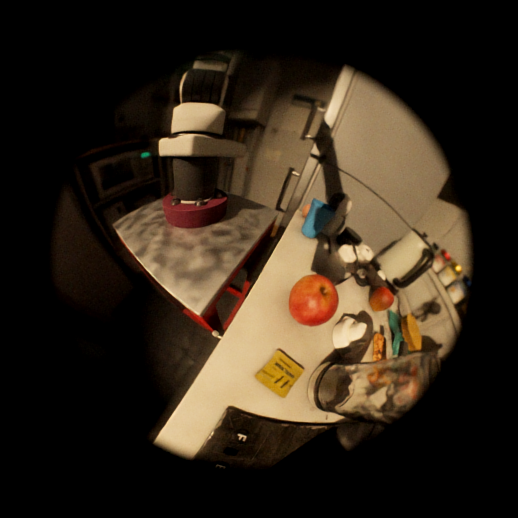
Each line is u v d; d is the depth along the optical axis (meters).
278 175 1.020
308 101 0.416
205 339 0.719
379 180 0.256
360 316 0.180
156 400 0.267
